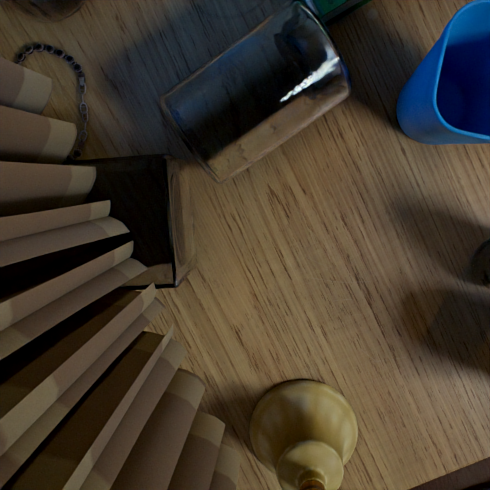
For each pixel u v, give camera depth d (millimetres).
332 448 296
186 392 241
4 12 320
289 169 325
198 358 345
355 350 339
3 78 203
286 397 335
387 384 342
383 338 337
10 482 126
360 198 326
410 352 338
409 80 285
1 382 138
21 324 139
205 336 343
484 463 624
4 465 107
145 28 317
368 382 342
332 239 330
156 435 196
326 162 323
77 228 204
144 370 199
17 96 219
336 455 295
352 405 345
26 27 321
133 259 256
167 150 327
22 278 183
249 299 338
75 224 208
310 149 323
